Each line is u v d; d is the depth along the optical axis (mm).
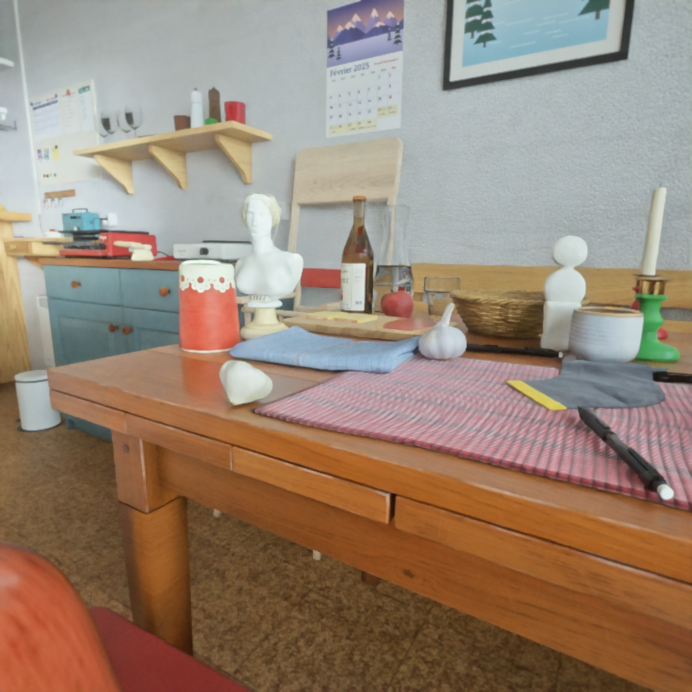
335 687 944
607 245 1284
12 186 2904
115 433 561
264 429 365
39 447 2071
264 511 474
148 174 2221
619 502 260
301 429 362
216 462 402
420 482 299
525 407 415
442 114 1456
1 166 2933
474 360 593
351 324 796
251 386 400
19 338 3094
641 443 338
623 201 1247
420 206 1545
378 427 359
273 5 1705
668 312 1237
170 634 615
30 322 3082
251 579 1254
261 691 933
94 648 277
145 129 2178
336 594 1203
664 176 1192
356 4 1538
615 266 1283
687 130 1152
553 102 1293
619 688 949
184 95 2012
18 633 227
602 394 448
